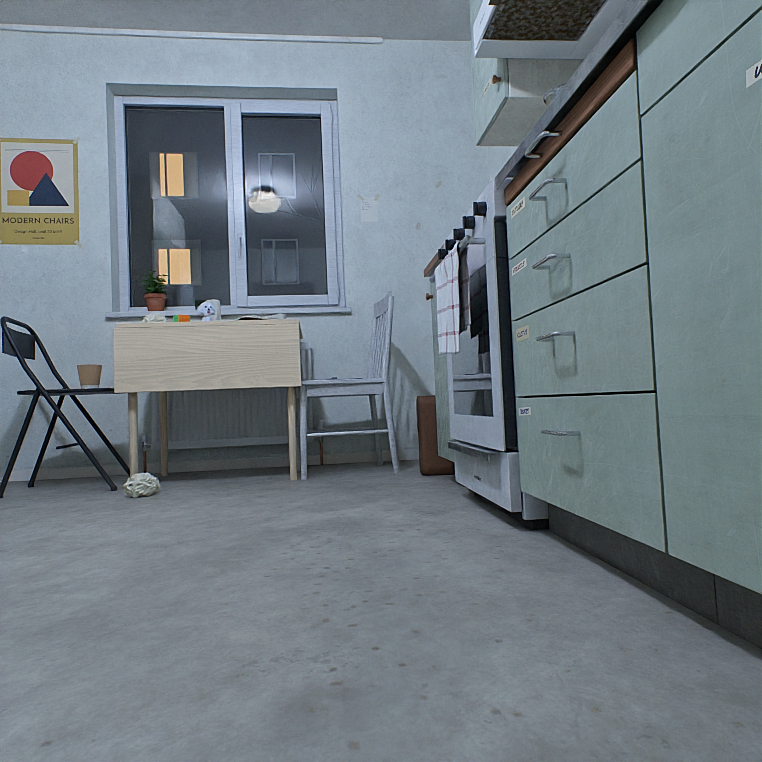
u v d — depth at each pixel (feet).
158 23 10.536
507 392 4.745
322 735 1.920
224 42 10.887
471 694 2.143
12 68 10.478
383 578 3.580
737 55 2.154
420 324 10.988
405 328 10.954
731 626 2.610
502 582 3.414
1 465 10.111
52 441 10.214
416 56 11.251
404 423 10.858
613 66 2.989
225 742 1.908
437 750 1.814
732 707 2.009
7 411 10.166
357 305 10.884
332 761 1.781
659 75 2.625
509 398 4.744
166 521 5.753
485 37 6.526
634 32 2.944
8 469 8.038
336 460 10.649
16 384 10.204
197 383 8.224
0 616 3.230
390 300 8.978
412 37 11.185
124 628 2.950
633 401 2.918
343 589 3.400
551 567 3.677
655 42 2.650
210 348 8.267
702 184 2.357
